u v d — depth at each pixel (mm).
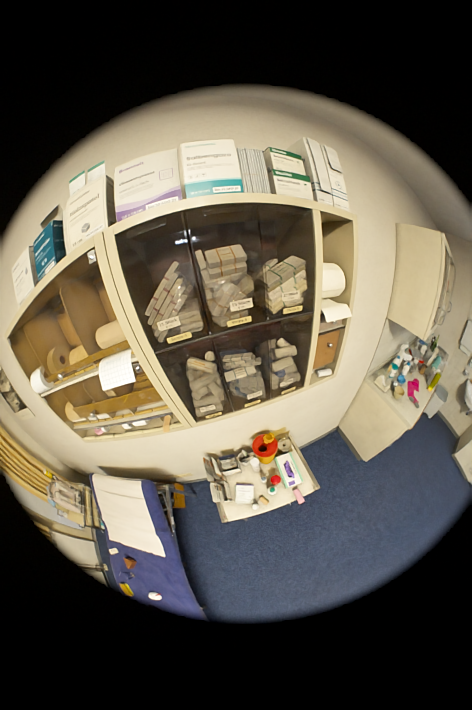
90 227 113
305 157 131
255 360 386
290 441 899
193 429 720
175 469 991
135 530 376
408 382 862
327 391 921
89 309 246
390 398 822
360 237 410
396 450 1048
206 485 1240
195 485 1236
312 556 444
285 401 811
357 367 907
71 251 115
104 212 111
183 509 990
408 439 1066
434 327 506
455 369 763
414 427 1139
